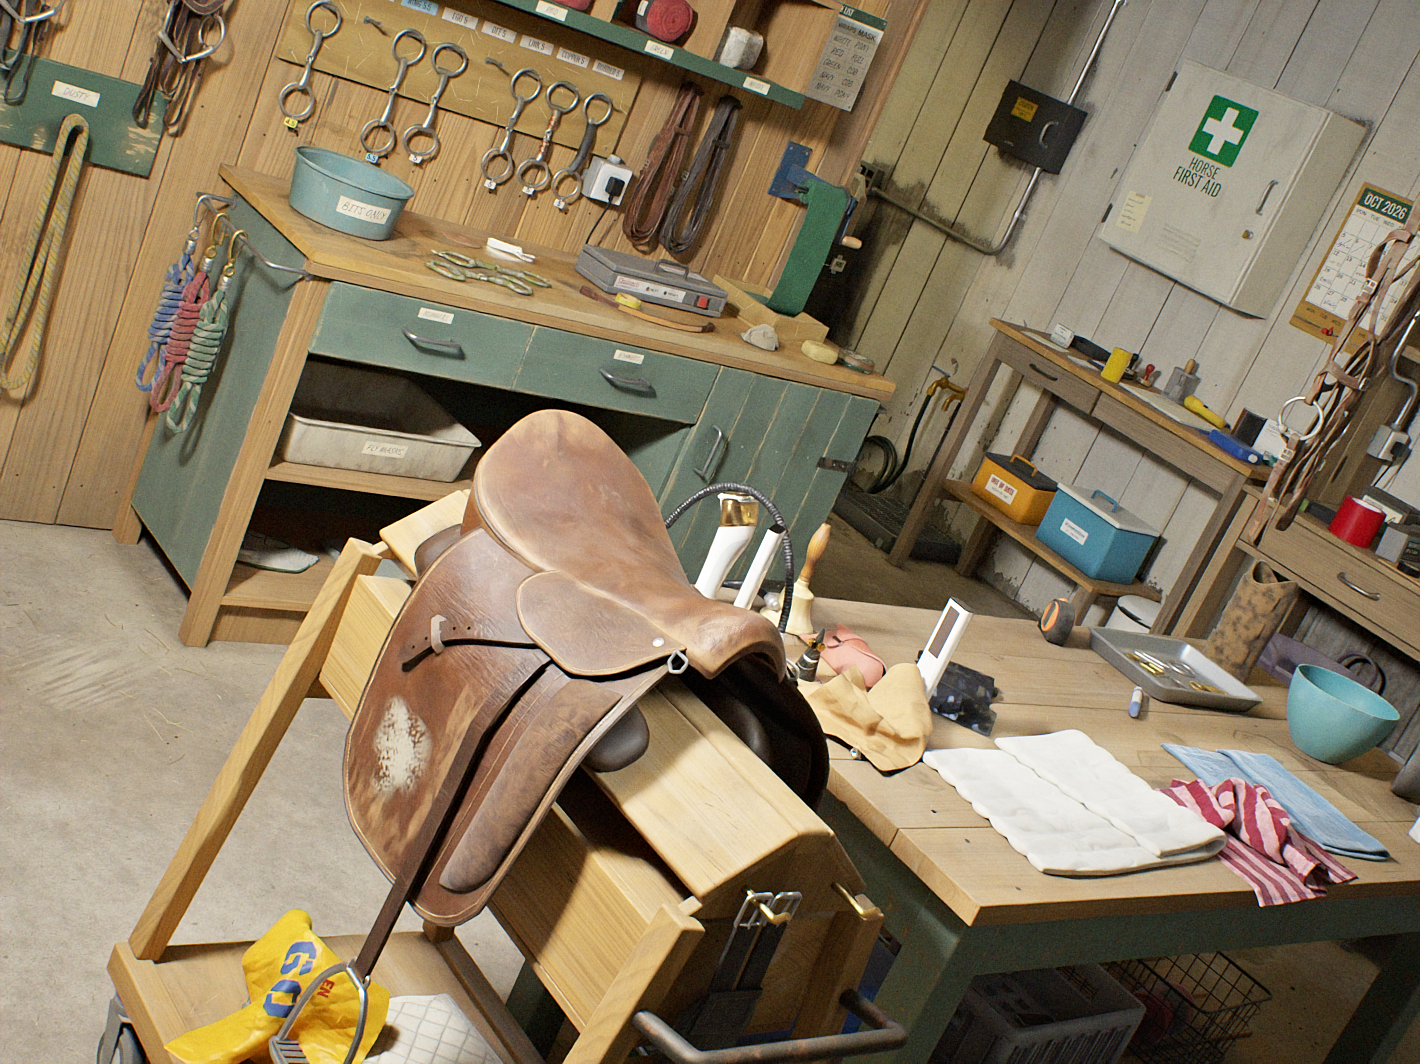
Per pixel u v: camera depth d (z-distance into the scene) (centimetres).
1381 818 281.6
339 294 326.5
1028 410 610.2
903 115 670.6
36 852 270.0
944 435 631.8
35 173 335.1
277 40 348.8
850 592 548.0
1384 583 448.0
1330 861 252.1
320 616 218.6
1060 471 597.0
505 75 377.9
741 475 407.6
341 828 310.0
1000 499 578.9
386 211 341.2
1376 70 524.6
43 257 337.4
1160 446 518.9
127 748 306.4
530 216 401.2
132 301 358.4
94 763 298.2
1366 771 302.5
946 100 654.6
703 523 408.4
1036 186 617.9
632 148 407.6
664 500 398.1
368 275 327.7
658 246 425.6
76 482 371.2
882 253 671.3
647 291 391.1
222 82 346.5
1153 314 575.3
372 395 389.2
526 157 393.1
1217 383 554.5
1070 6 615.0
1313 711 292.3
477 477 199.9
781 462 412.7
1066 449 596.1
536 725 176.7
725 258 439.0
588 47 385.8
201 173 353.3
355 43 355.7
